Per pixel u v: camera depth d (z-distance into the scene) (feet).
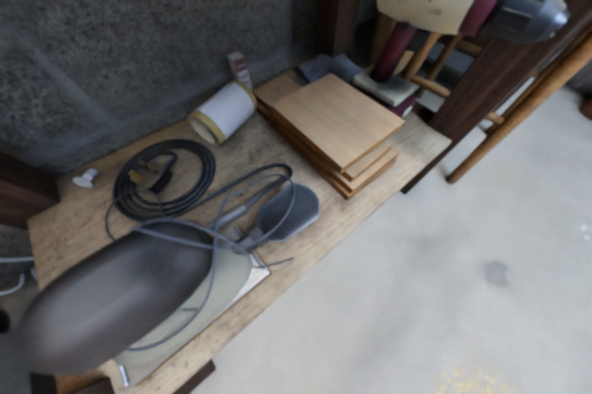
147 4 0.992
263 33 1.448
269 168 1.142
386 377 1.249
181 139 1.221
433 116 1.241
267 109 1.304
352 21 1.462
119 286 0.435
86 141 1.213
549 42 0.750
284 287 0.846
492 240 1.660
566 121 2.325
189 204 1.015
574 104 2.467
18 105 0.952
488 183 1.924
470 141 2.181
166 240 0.490
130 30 1.015
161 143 1.212
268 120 1.294
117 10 0.944
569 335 1.349
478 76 0.964
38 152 1.108
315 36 1.597
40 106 0.999
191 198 1.036
